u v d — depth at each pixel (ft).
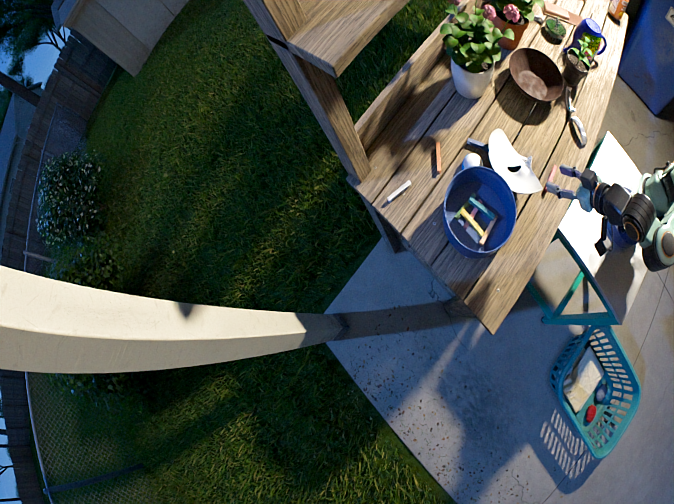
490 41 1.597
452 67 1.924
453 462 3.748
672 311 2.298
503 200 1.782
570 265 3.610
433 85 2.235
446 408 4.015
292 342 3.030
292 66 1.225
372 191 2.257
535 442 3.261
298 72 1.233
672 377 2.001
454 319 4.275
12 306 0.511
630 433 2.330
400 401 4.323
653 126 2.896
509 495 3.191
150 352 1.265
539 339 3.634
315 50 0.932
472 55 1.560
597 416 2.781
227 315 2.062
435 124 2.161
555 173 1.701
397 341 4.556
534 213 1.732
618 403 2.651
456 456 3.756
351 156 1.945
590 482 2.512
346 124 1.675
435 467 3.839
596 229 1.862
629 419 2.012
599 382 2.946
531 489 3.047
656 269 0.582
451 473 3.710
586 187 0.981
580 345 2.717
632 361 2.675
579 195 1.027
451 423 3.926
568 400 2.987
